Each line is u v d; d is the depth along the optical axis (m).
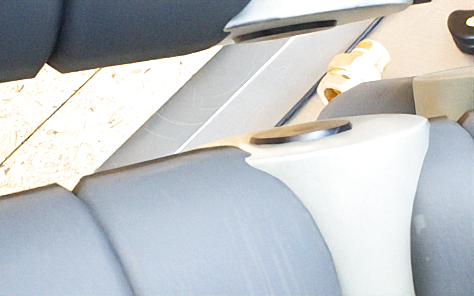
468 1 0.535
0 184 0.552
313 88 0.575
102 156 0.592
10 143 0.544
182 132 0.643
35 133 0.552
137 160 0.629
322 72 0.592
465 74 0.059
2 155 0.544
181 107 0.632
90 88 0.563
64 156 0.573
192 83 0.629
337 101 0.084
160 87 0.596
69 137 0.569
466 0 0.537
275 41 0.659
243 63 0.650
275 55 0.664
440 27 0.533
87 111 0.569
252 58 0.653
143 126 0.619
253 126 0.598
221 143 0.054
